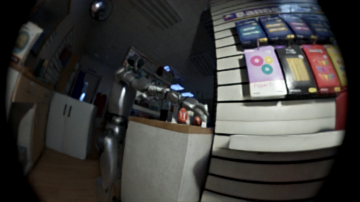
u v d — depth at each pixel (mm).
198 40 2232
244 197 258
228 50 559
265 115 344
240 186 297
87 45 2520
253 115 382
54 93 785
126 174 435
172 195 254
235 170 345
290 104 272
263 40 361
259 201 204
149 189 316
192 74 3944
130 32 2155
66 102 902
